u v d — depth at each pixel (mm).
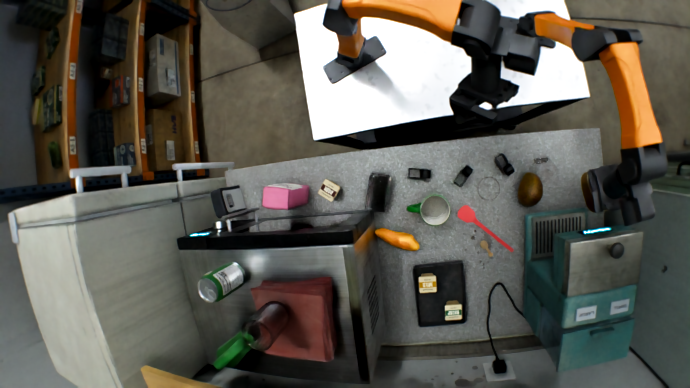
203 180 972
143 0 1399
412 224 870
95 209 561
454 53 812
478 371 733
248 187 982
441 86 833
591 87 1421
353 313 632
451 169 827
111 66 1475
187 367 763
